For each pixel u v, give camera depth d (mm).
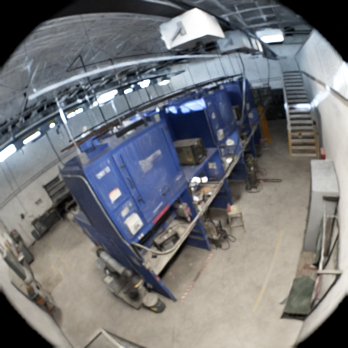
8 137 4712
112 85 8395
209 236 4118
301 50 3725
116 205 2241
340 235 1463
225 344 2056
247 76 10158
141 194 2505
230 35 1514
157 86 13918
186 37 934
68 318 3135
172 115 4444
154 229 3556
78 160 2093
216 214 5196
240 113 5771
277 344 1632
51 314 3146
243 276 3225
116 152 2207
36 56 2972
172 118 4496
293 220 3855
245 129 6530
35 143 7341
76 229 6668
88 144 5919
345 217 1373
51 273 4872
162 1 683
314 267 2183
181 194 3560
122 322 2977
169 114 4474
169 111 4410
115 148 2211
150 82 7245
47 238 7113
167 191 2870
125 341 1328
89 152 2405
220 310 2740
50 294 3970
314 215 2220
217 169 4628
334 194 1856
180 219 4053
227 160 5610
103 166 2088
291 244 3333
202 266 3838
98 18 1821
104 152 2213
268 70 9092
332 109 1877
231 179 6373
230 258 3752
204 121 4069
